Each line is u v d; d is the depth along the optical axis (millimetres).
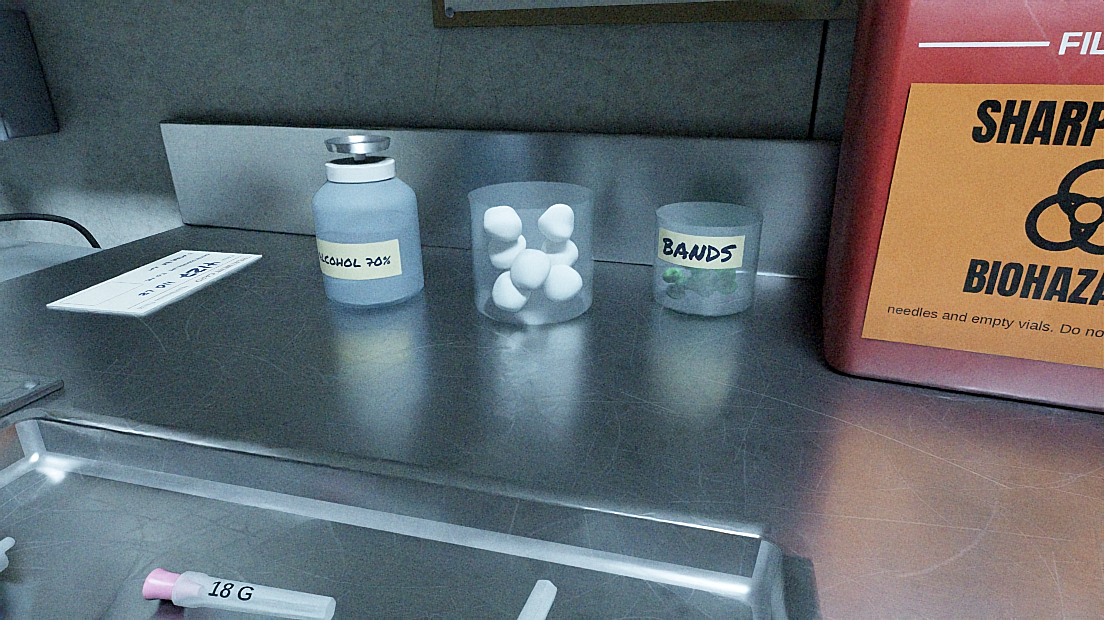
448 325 398
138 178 646
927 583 204
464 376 336
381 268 413
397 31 508
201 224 624
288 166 568
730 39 439
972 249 285
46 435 262
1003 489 247
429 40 503
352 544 219
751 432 285
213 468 243
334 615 191
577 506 208
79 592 200
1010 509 236
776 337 377
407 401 313
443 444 278
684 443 278
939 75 265
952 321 300
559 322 400
